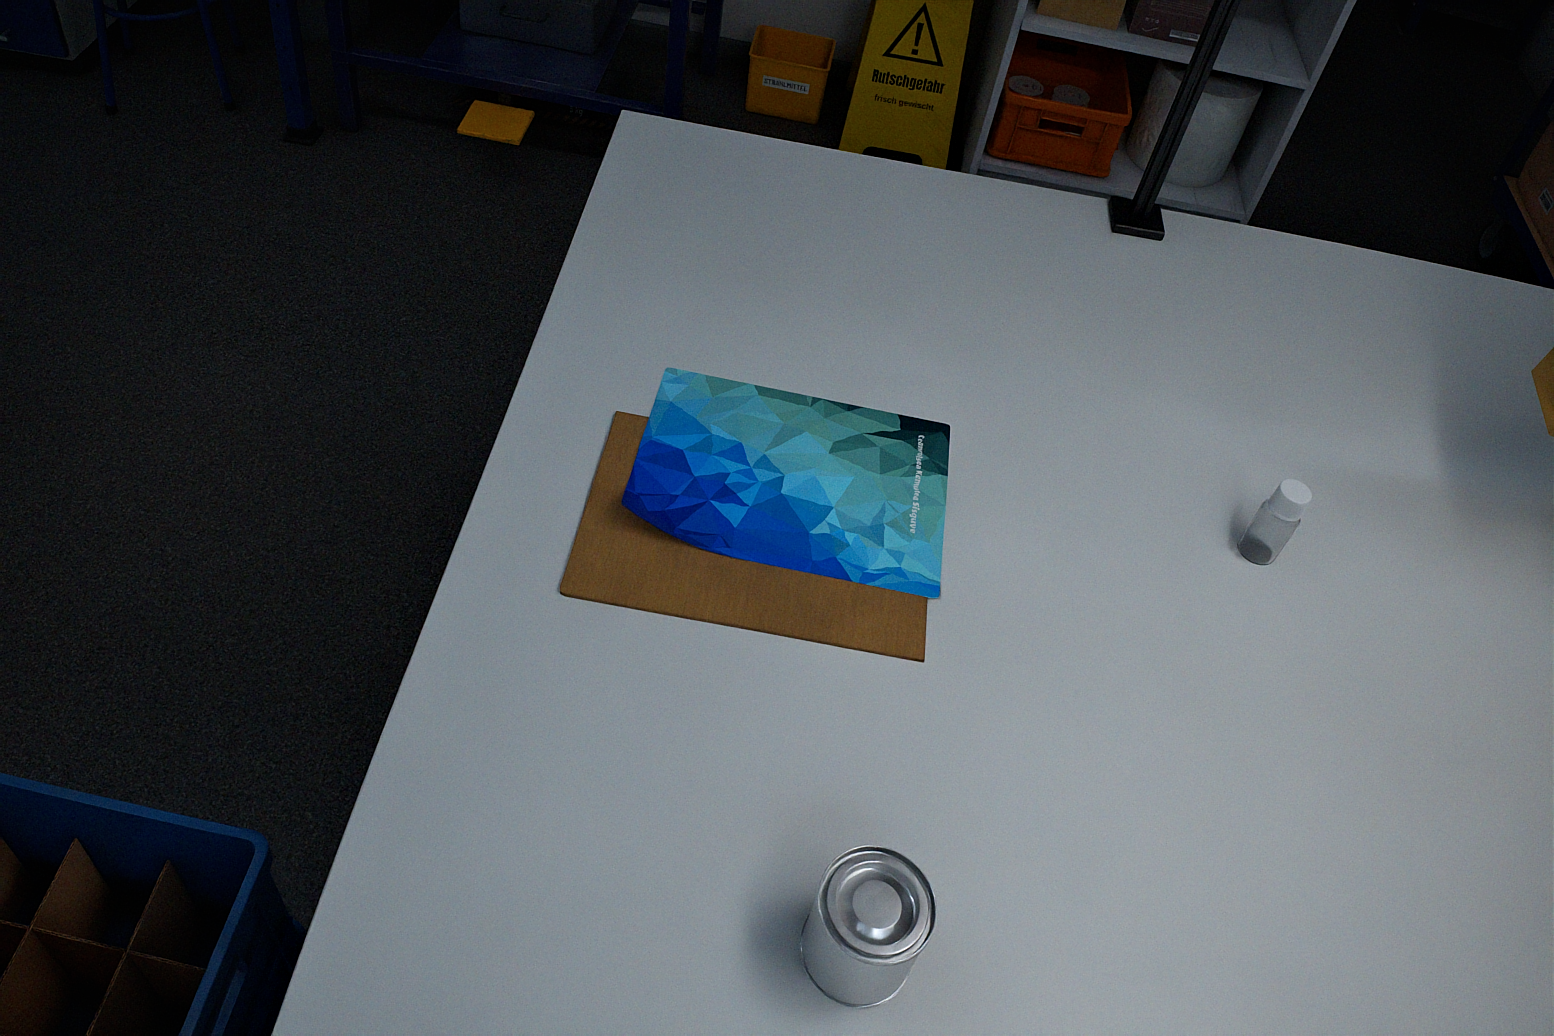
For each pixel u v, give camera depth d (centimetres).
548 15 273.3
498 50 275.7
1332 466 118.3
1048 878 85.1
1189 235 141.8
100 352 225.4
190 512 204.2
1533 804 94.9
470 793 83.2
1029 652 98.0
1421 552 112.1
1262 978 82.3
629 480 103.5
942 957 80.3
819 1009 76.9
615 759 86.5
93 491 204.1
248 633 190.4
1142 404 120.5
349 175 271.5
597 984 76.0
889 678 94.4
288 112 272.3
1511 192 299.1
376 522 208.4
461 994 74.4
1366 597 107.4
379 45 309.1
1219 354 127.6
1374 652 103.2
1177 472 114.6
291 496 209.5
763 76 304.1
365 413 224.7
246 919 101.2
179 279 241.5
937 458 110.9
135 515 202.1
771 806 85.7
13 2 265.4
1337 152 342.9
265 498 208.4
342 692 186.0
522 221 269.2
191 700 181.4
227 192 261.7
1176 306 132.1
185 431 215.7
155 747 175.5
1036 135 280.6
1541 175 290.2
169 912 110.0
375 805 81.7
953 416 115.5
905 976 76.7
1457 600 108.7
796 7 315.8
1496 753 97.8
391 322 241.8
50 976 106.9
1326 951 84.3
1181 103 129.4
